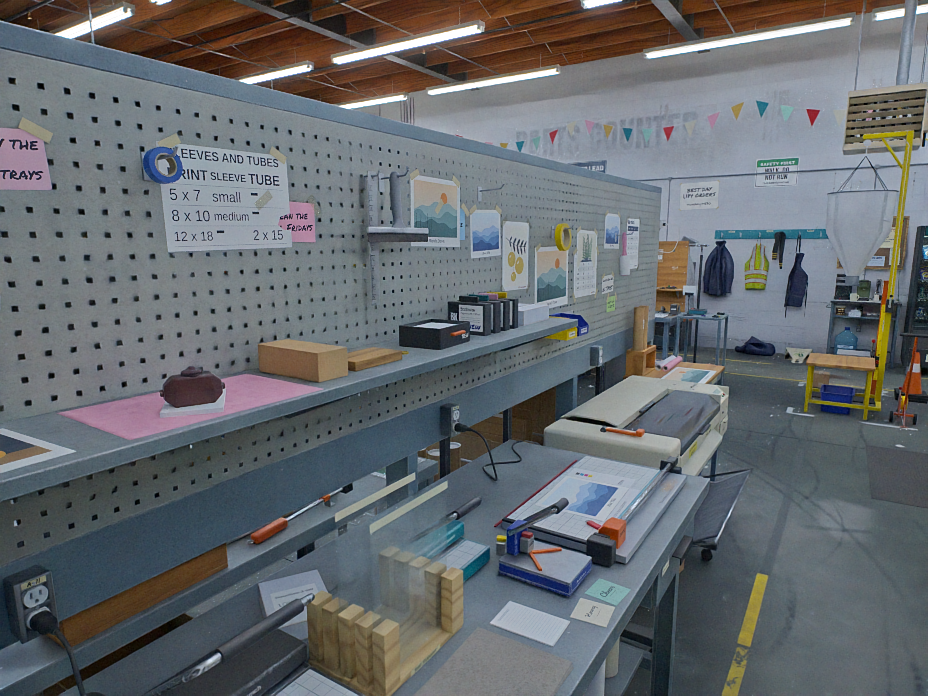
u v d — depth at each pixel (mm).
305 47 9445
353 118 1506
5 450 808
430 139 1774
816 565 3135
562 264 2638
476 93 11071
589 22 8191
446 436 1997
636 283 3546
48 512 1008
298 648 1033
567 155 10306
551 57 9805
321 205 1446
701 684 2300
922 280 7390
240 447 1433
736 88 8756
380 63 10195
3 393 938
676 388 3061
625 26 7966
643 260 3617
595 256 2954
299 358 1213
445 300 1919
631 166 9747
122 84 1041
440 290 1891
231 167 1231
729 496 2687
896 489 4065
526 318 1977
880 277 8165
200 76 1158
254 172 1278
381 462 1727
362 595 1337
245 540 1586
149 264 1111
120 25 7786
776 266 8830
